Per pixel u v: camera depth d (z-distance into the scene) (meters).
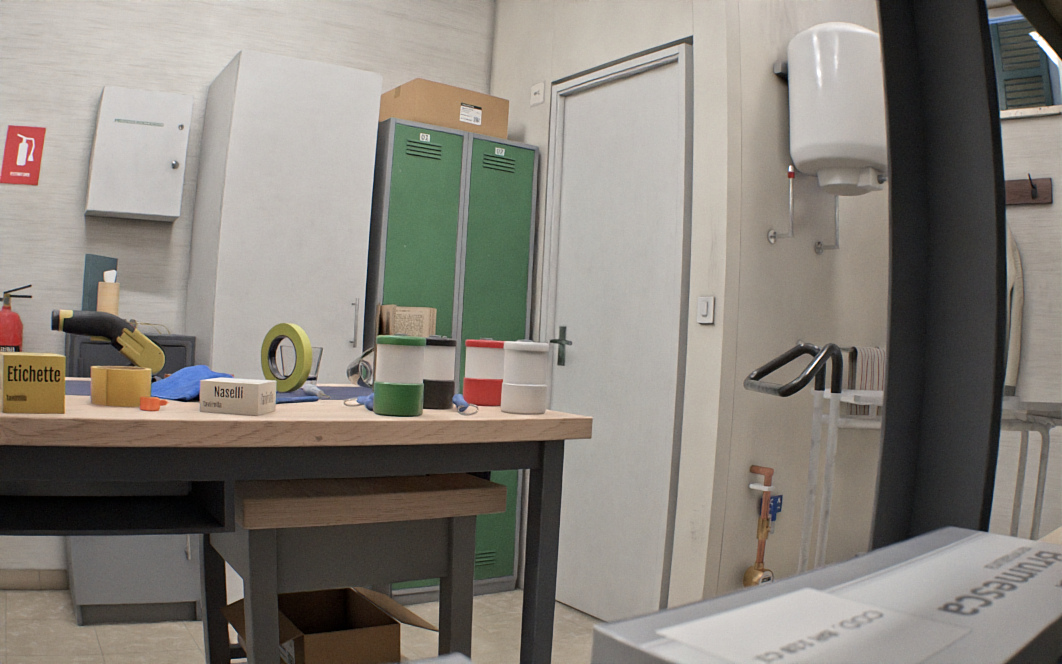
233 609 1.358
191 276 2.791
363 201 2.741
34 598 2.403
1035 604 0.163
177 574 2.452
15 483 0.957
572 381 3.070
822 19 2.756
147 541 2.391
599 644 0.162
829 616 0.167
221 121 2.568
